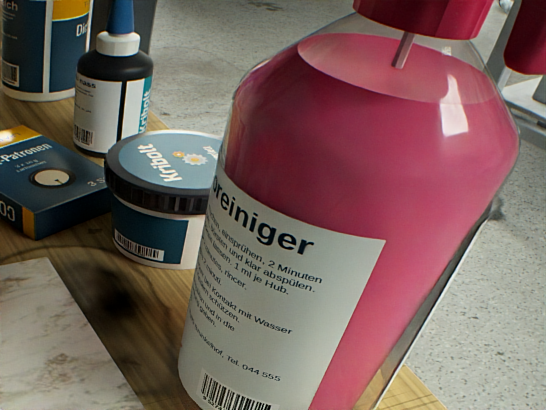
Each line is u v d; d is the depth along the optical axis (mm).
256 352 263
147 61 409
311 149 189
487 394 664
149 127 494
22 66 472
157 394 335
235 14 1251
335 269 220
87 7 451
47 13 434
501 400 662
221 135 908
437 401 356
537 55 153
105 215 417
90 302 367
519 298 768
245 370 273
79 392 327
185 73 1028
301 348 254
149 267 392
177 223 359
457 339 708
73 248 394
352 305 233
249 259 231
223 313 259
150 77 416
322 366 262
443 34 173
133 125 439
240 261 235
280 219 212
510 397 666
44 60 468
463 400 655
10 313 353
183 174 350
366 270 220
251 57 1105
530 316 751
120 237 384
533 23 147
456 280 771
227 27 1193
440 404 355
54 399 322
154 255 382
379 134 183
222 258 242
